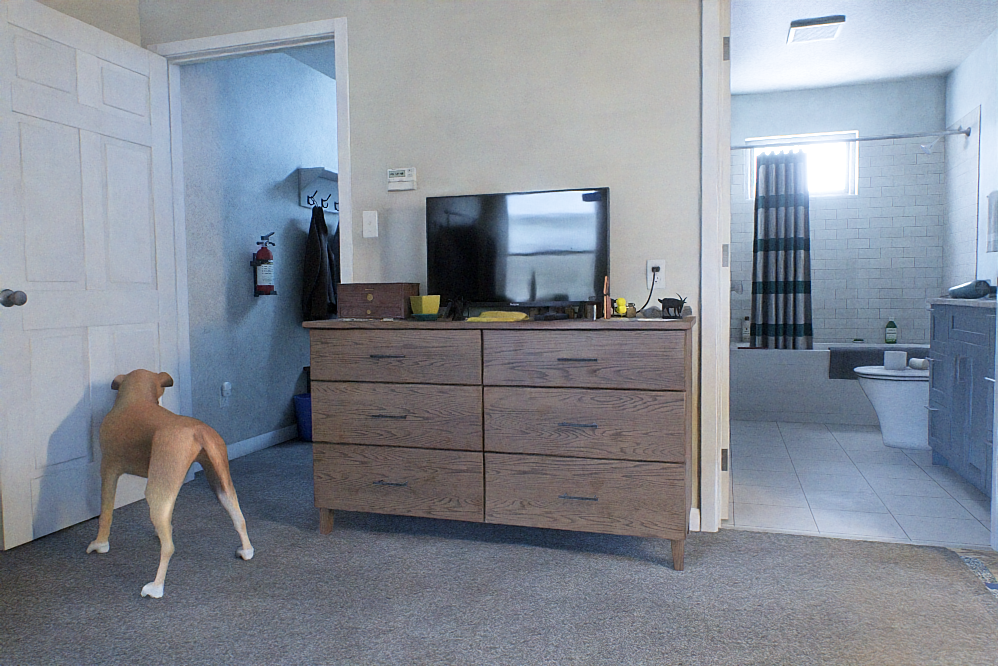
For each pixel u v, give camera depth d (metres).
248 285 4.166
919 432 4.012
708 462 2.698
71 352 2.847
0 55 2.551
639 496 2.334
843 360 4.779
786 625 1.951
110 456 2.517
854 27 4.175
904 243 5.315
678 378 2.275
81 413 2.894
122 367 3.100
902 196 5.302
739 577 2.280
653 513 2.323
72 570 2.409
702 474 2.707
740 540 2.616
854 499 3.105
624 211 2.753
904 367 4.058
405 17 2.979
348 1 3.053
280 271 4.465
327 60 4.645
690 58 2.649
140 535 2.754
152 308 3.266
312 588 2.236
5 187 2.571
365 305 2.805
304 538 2.696
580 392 2.373
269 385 4.363
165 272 3.345
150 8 3.362
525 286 2.730
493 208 2.751
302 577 2.324
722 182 2.685
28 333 2.671
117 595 2.202
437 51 2.945
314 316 4.684
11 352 2.595
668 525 2.311
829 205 5.453
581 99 2.779
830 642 1.854
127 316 3.123
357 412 2.629
